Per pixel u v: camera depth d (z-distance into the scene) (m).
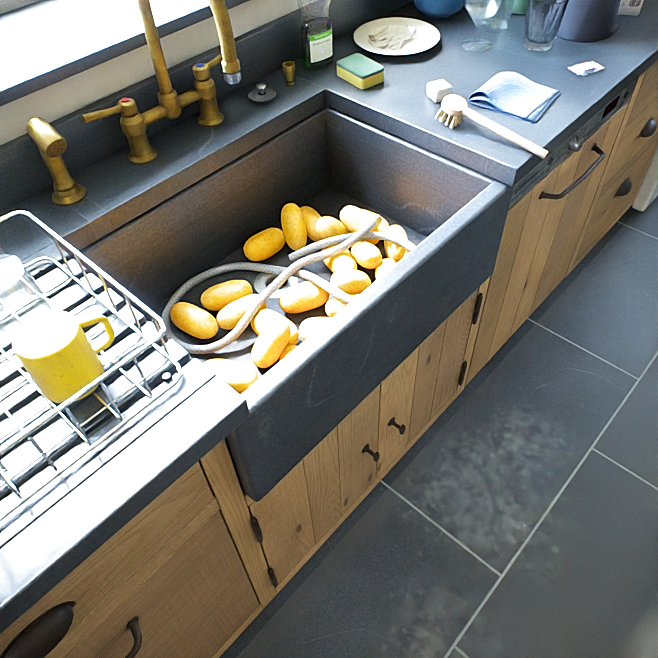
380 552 1.526
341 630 1.408
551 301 2.082
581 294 2.100
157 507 0.792
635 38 1.395
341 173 1.402
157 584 0.902
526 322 2.022
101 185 1.073
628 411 1.779
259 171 1.245
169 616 0.991
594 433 1.733
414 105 1.224
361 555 1.522
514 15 1.501
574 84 1.261
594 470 1.657
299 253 1.248
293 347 1.070
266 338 1.053
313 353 0.857
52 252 0.956
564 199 1.524
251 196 1.265
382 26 1.447
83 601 0.771
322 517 1.339
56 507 0.668
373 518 1.586
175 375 0.785
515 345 1.958
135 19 1.083
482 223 1.092
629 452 1.690
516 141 1.098
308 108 1.273
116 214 1.038
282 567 1.304
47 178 1.060
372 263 1.198
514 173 1.076
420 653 1.370
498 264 1.380
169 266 1.186
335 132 1.332
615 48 1.364
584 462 1.674
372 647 1.382
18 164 1.008
